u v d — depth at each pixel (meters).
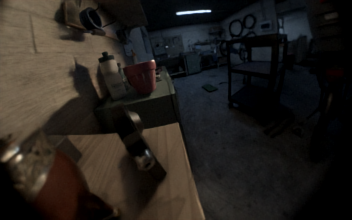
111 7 0.454
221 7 2.050
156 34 3.438
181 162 0.082
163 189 0.056
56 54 0.161
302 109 0.536
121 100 0.316
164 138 0.124
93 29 0.247
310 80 0.798
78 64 0.247
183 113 1.380
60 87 0.166
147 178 0.068
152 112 0.293
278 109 0.753
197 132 0.953
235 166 0.469
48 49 0.135
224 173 0.454
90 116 0.253
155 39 3.490
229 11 2.347
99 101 0.324
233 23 2.692
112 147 0.115
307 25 1.305
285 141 0.415
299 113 0.527
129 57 0.836
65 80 0.186
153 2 1.473
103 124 0.289
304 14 1.256
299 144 0.311
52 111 0.128
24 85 0.073
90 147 0.112
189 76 3.333
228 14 2.631
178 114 0.308
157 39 3.499
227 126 0.891
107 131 0.300
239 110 1.056
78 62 0.248
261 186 0.257
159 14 2.084
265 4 1.319
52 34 0.144
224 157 0.578
